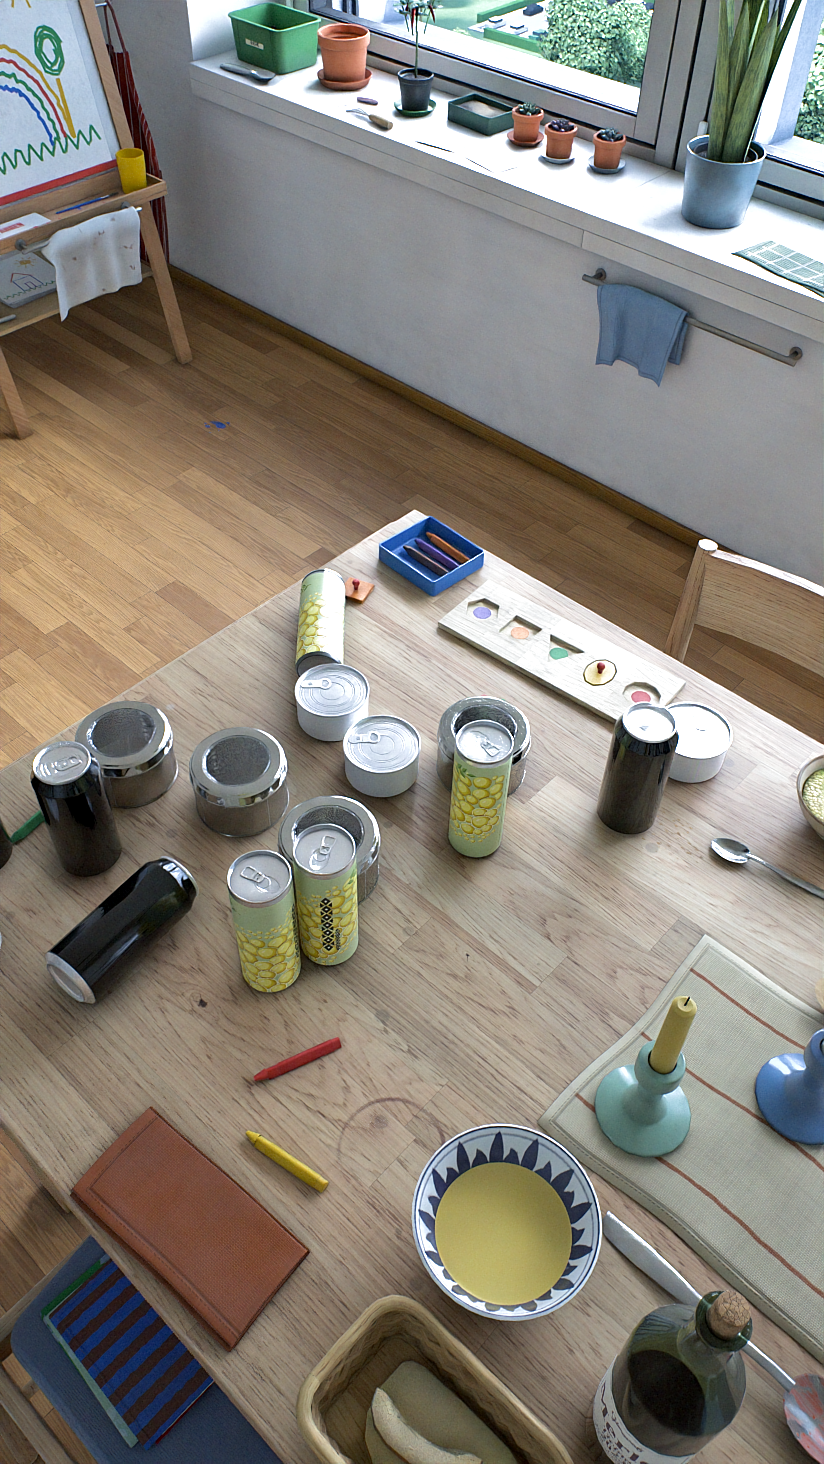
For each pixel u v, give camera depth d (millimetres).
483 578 1507
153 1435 1065
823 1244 930
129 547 2726
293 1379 856
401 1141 983
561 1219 910
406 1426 806
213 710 1332
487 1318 888
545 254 2614
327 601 1384
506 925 1136
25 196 2815
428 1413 824
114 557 2699
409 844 1203
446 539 1554
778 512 2552
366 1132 988
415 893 1160
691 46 2442
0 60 2672
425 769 1275
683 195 2416
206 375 3274
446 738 1215
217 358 3341
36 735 2304
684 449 2639
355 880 1028
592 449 2837
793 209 2479
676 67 2489
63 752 1087
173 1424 1077
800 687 2441
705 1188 959
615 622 2574
